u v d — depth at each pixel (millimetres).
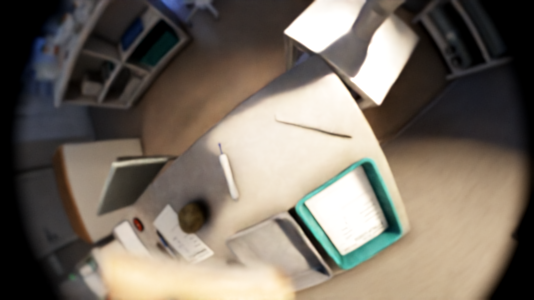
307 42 442
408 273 211
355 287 276
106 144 834
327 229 317
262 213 341
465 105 448
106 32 515
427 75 814
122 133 1252
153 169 468
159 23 771
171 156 540
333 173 308
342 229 313
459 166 303
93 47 449
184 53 1047
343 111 289
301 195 323
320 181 314
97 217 641
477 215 159
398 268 242
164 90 1114
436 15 536
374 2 246
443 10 487
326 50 438
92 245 963
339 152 301
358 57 426
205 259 392
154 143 1196
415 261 222
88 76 586
